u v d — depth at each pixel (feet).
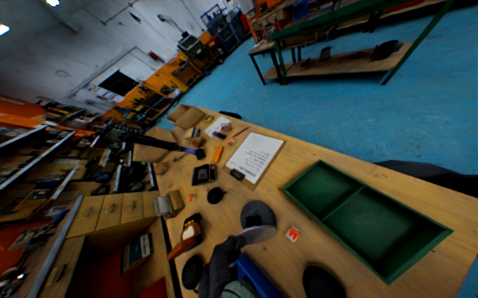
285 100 5.688
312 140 3.912
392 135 3.005
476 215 0.638
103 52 10.529
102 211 3.607
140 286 3.245
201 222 1.362
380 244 0.718
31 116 8.030
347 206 0.877
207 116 2.765
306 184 1.081
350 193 0.883
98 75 11.025
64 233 2.766
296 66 5.755
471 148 2.314
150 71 13.044
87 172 5.622
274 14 6.887
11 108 7.792
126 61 11.690
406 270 0.641
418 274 0.620
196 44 13.390
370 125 3.368
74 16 8.841
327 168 1.077
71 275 2.319
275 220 1.021
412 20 4.870
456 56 3.359
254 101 6.910
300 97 5.330
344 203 0.826
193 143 2.162
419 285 0.603
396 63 3.383
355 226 0.805
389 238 0.716
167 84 14.698
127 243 4.096
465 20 3.836
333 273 0.744
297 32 3.704
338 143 3.488
